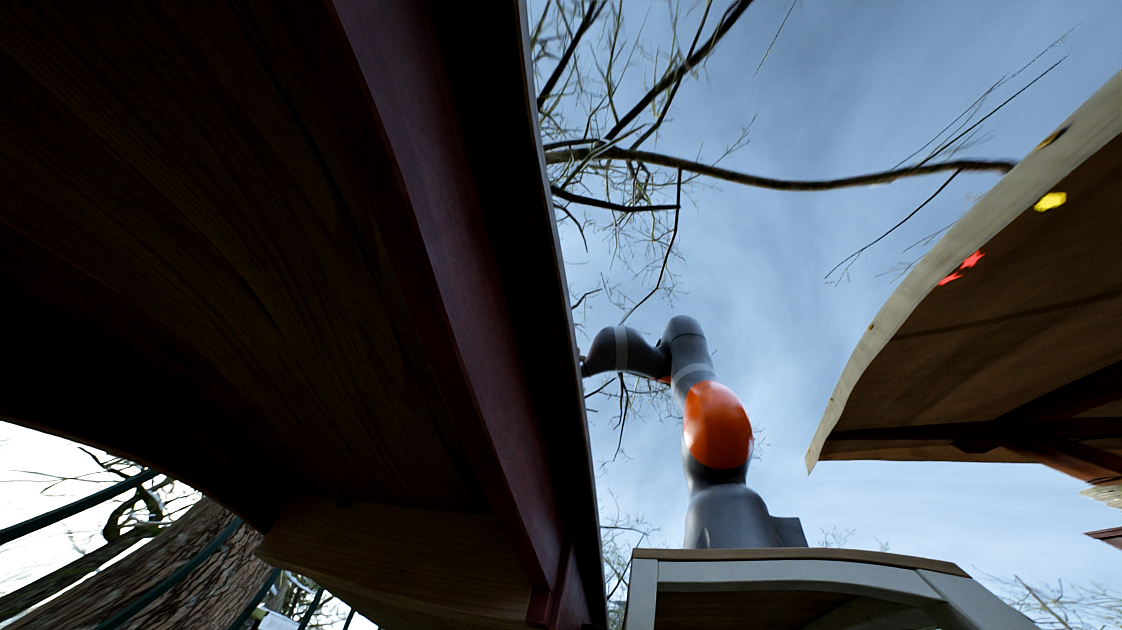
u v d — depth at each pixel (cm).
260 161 22.0
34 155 26.3
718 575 39.5
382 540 48.7
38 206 29.0
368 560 46.5
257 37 18.6
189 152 23.0
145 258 29.8
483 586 41.5
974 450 171.8
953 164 253.6
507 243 23.7
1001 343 137.4
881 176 266.0
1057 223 113.4
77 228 29.4
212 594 144.1
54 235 30.5
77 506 58.1
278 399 41.1
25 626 130.1
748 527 52.3
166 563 140.7
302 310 30.4
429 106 14.6
